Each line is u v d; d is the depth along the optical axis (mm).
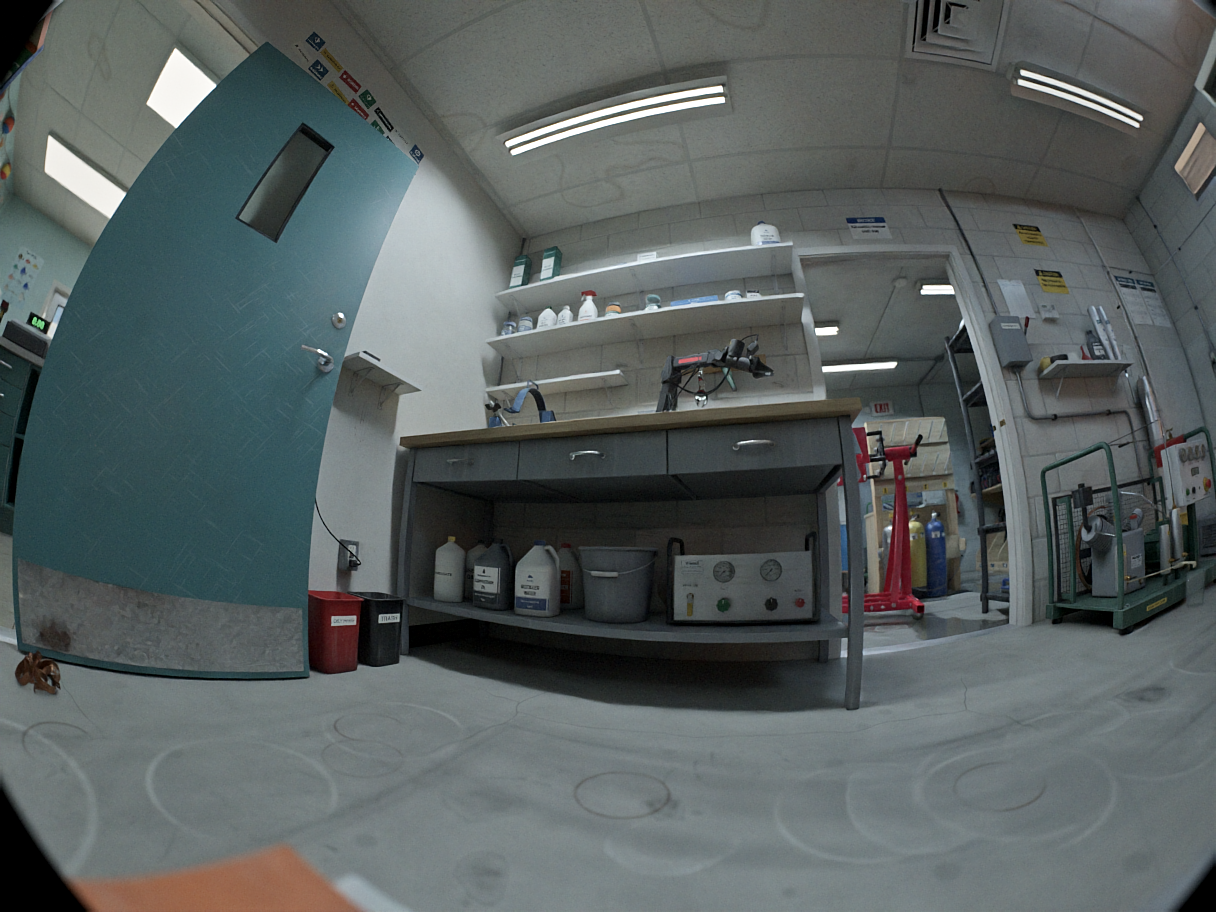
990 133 1357
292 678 816
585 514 2012
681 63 1446
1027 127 1187
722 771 671
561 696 1163
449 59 1327
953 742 558
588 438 1384
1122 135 771
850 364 4301
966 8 766
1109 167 1047
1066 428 1351
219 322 739
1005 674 802
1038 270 1569
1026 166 1443
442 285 1916
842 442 1132
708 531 1819
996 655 991
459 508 1983
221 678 611
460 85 1490
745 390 1949
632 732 900
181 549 595
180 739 294
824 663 1426
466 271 2110
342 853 268
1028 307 1556
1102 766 209
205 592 634
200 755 295
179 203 545
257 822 237
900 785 475
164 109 767
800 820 453
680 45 1348
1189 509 593
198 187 590
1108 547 870
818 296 3265
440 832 396
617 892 316
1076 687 510
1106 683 435
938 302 3072
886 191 2015
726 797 565
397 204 1348
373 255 1260
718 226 2273
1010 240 1675
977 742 516
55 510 250
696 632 1131
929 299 2918
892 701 892
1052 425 1388
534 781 617
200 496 673
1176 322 1025
